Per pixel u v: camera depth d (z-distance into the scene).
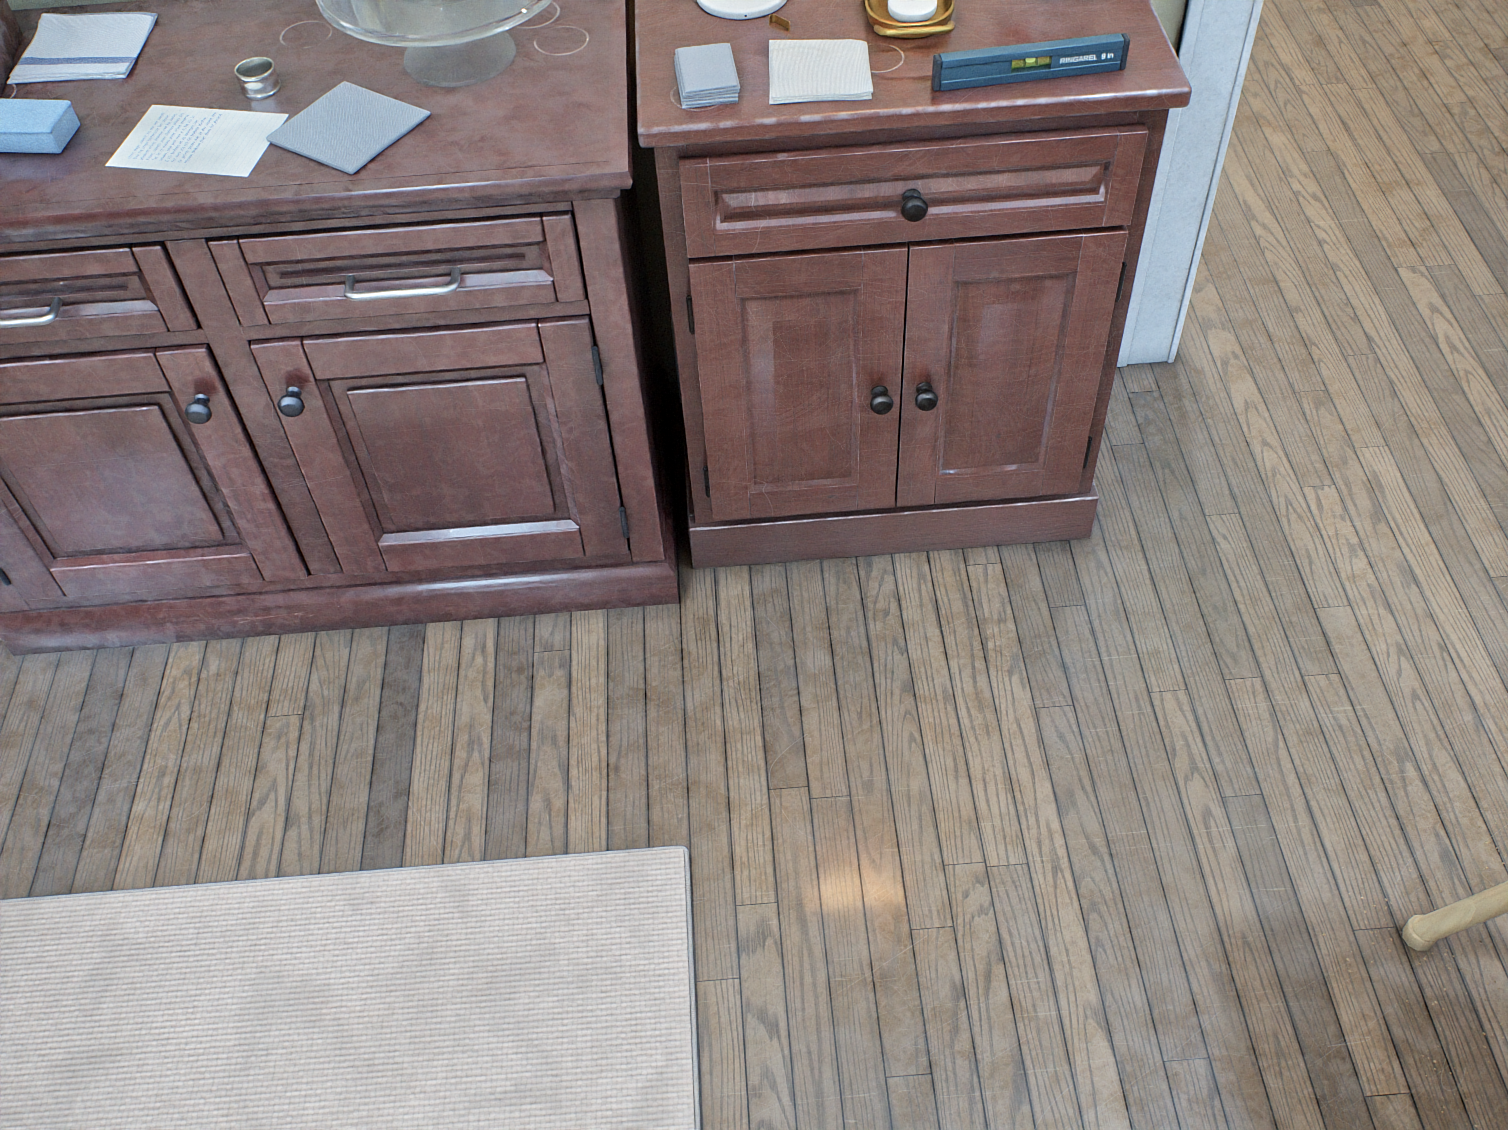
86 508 2.022
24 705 2.185
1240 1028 1.791
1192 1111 1.729
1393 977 1.825
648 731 2.108
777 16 1.792
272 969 1.889
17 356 1.807
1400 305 2.633
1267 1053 1.770
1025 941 1.876
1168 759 2.042
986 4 1.808
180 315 1.766
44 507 2.015
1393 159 2.914
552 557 2.162
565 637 2.225
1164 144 2.203
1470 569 2.237
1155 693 2.114
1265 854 1.941
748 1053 1.797
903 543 2.285
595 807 2.031
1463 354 2.544
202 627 2.225
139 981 1.886
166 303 1.750
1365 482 2.361
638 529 2.138
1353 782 2.006
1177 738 2.063
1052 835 1.973
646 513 2.112
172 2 1.915
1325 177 2.886
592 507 2.082
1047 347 1.980
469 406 1.921
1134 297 2.436
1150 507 2.346
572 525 2.117
